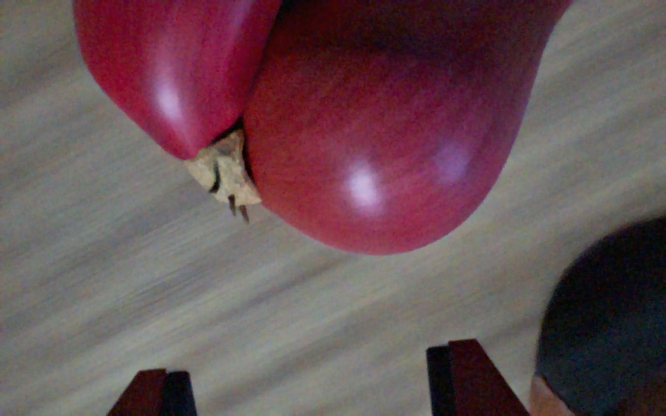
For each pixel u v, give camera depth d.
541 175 0.233
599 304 0.249
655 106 0.227
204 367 0.250
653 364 0.257
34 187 0.227
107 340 0.245
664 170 0.234
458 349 0.122
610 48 0.221
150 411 0.118
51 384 0.250
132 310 0.242
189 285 0.240
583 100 0.226
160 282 0.239
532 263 0.243
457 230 0.238
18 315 0.241
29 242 0.233
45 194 0.228
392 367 0.253
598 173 0.233
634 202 0.237
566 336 0.252
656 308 0.250
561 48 0.220
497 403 0.114
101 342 0.245
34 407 0.252
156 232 0.234
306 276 0.241
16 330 0.243
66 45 0.214
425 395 0.257
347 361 0.252
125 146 0.224
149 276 0.238
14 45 0.213
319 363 0.252
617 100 0.226
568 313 0.249
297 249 0.238
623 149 0.231
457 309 0.247
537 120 0.227
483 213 0.236
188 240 0.235
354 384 0.255
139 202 0.230
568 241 0.241
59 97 0.219
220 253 0.237
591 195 0.236
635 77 0.224
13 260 0.235
